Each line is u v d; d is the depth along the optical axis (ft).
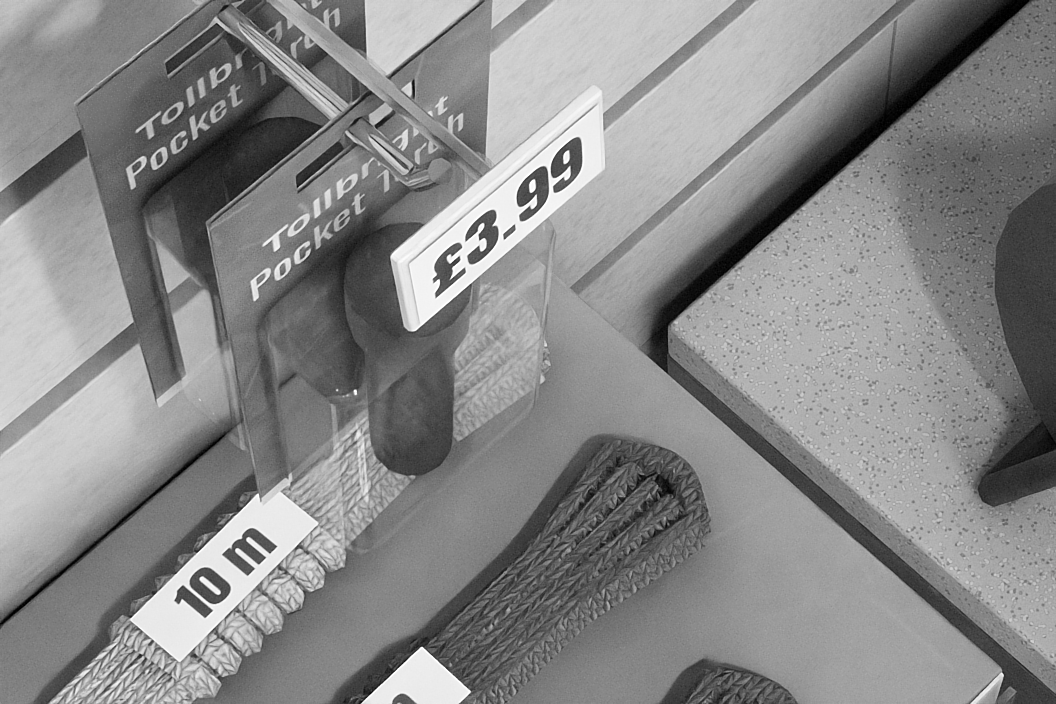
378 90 1.595
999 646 3.446
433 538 2.833
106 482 2.772
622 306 3.550
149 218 1.886
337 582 2.809
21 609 2.787
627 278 3.496
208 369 2.776
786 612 2.809
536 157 1.566
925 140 3.656
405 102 1.589
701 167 3.433
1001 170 3.640
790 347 3.515
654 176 3.335
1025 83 3.700
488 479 2.864
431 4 2.618
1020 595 3.376
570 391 2.911
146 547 2.819
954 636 2.803
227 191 1.874
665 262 3.561
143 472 2.821
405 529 2.836
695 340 3.516
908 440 3.463
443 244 1.550
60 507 2.733
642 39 3.039
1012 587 3.380
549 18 2.829
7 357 2.459
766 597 2.816
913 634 2.803
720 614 2.806
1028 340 3.133
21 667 2.758
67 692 2.670
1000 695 3.568
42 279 2.415
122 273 1.923
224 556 2.710
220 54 1.773
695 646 2.790
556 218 3.193
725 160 3.504
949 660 2.792
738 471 2.877
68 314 2.490
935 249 3.584
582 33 2.913
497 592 2.730
